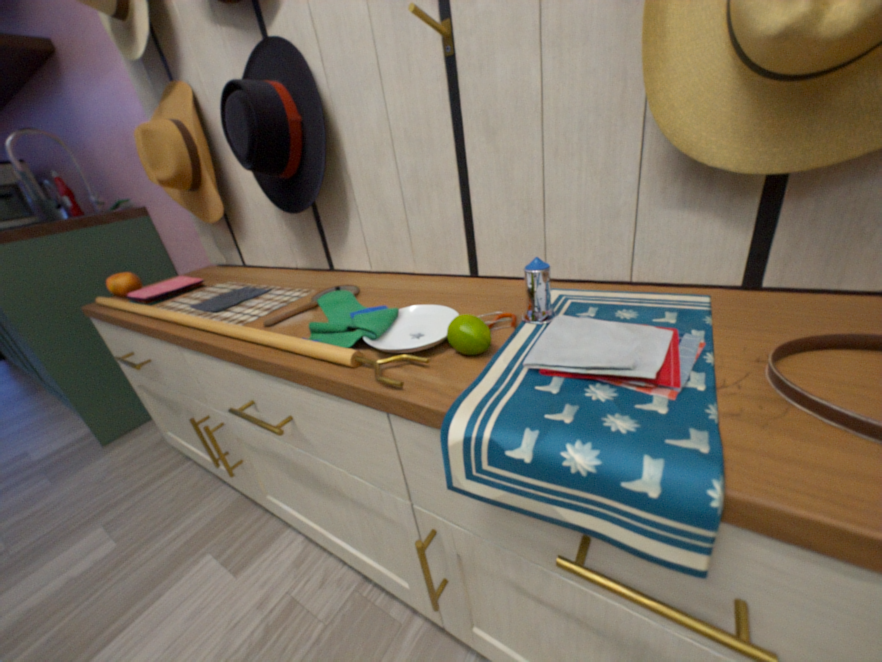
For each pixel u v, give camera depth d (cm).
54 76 157.6
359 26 73.0
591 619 46.2
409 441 50.9
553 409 39.2
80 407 155.9
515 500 38.9
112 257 158.2
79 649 89.7
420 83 71.4
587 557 41.5
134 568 106.8
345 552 87.1
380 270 99.8
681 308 55.4
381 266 99.0
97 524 124.1
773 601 31.3
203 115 111.7
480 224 77.6
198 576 101.3
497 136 67.9
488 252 79.5
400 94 74.6
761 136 46.5
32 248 139.2
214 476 135.4
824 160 44.8
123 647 88.4
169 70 111.1
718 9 44.5
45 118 182.5
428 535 57.4
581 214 66.0
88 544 117.2
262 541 107.7
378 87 76.5
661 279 63.6
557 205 67.5
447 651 77.1
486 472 39.2
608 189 62.0
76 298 150.6
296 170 92.7
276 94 83.8
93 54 133.7
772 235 53.4
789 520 27.1
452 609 67.9
